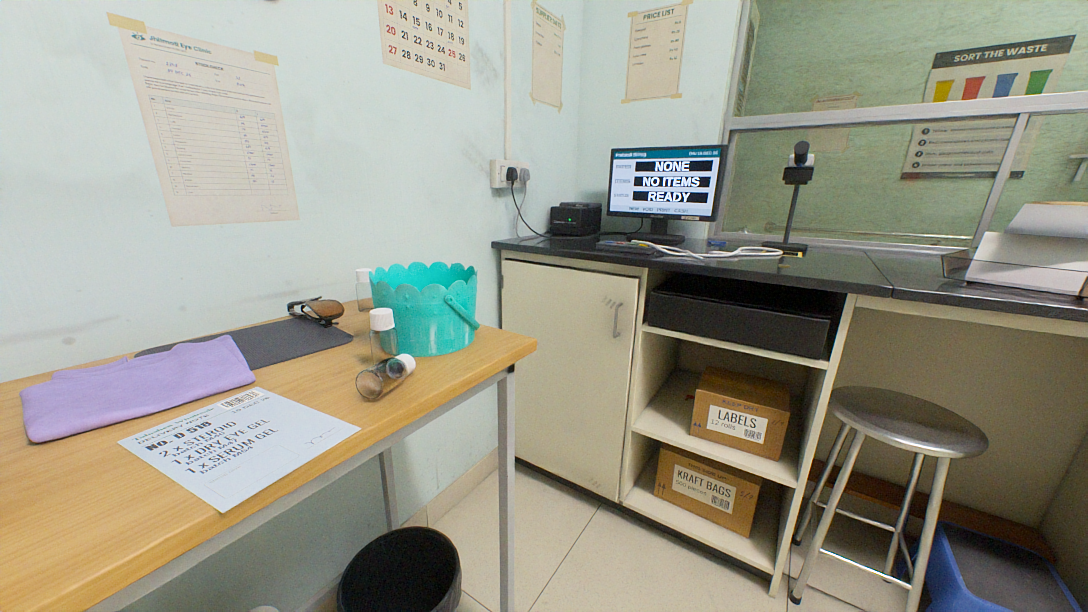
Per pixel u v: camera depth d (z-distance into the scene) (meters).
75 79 0.569
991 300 0.748
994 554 1.070
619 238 1.513
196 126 0.683
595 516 1.437
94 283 0.619
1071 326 0.727
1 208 0.537
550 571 1.230
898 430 0.934
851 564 1.063
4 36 0.517
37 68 0.541
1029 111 1.074
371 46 0.907
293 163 0.817
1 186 0.534
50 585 0.281
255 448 0.422
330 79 0.847
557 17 1.457
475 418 1.491
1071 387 1.102
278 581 0.959
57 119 0.562
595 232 1.681
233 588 0.876
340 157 0.894
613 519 1.426
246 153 0.748
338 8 0.836
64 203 0.580
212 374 0.541
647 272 1.130
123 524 0.329
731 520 1.257
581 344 1.290
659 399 1.447
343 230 0.931
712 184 1.353
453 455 1.423
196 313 0.730
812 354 0.950
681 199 1.418
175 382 0.526
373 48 0.912
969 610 0.957
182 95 0.662
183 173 0.680
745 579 1.220
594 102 1.651
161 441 0.431
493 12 1.195
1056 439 1.142
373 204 0.982
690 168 1.378
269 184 0.788
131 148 0.625
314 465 0.413
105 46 0.586
